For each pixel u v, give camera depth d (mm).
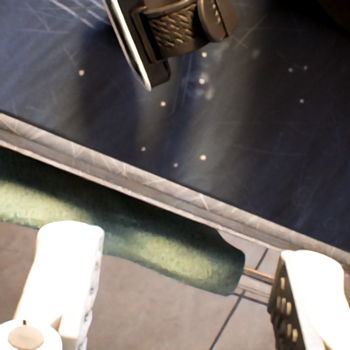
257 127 426
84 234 155
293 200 450
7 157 452
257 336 1437
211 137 422
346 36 420
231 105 418
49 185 455
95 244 155
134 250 475
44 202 450
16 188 444
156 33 326
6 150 466
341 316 145
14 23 372
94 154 470
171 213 500
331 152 444
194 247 489
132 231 471
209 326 1399
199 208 498
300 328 141
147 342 1378
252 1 399
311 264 157
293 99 426
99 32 385
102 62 391
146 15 323
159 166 420
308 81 424
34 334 126
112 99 399
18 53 378
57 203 453
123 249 474
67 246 151
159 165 420
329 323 141
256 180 438
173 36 323
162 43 327
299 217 455
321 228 462
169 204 474
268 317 1427
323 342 137
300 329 141
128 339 1365
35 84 386
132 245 474
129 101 402
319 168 446
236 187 437
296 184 446
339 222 464
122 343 1365
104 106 400
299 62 419
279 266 162
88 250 152
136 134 410
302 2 406
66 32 380
